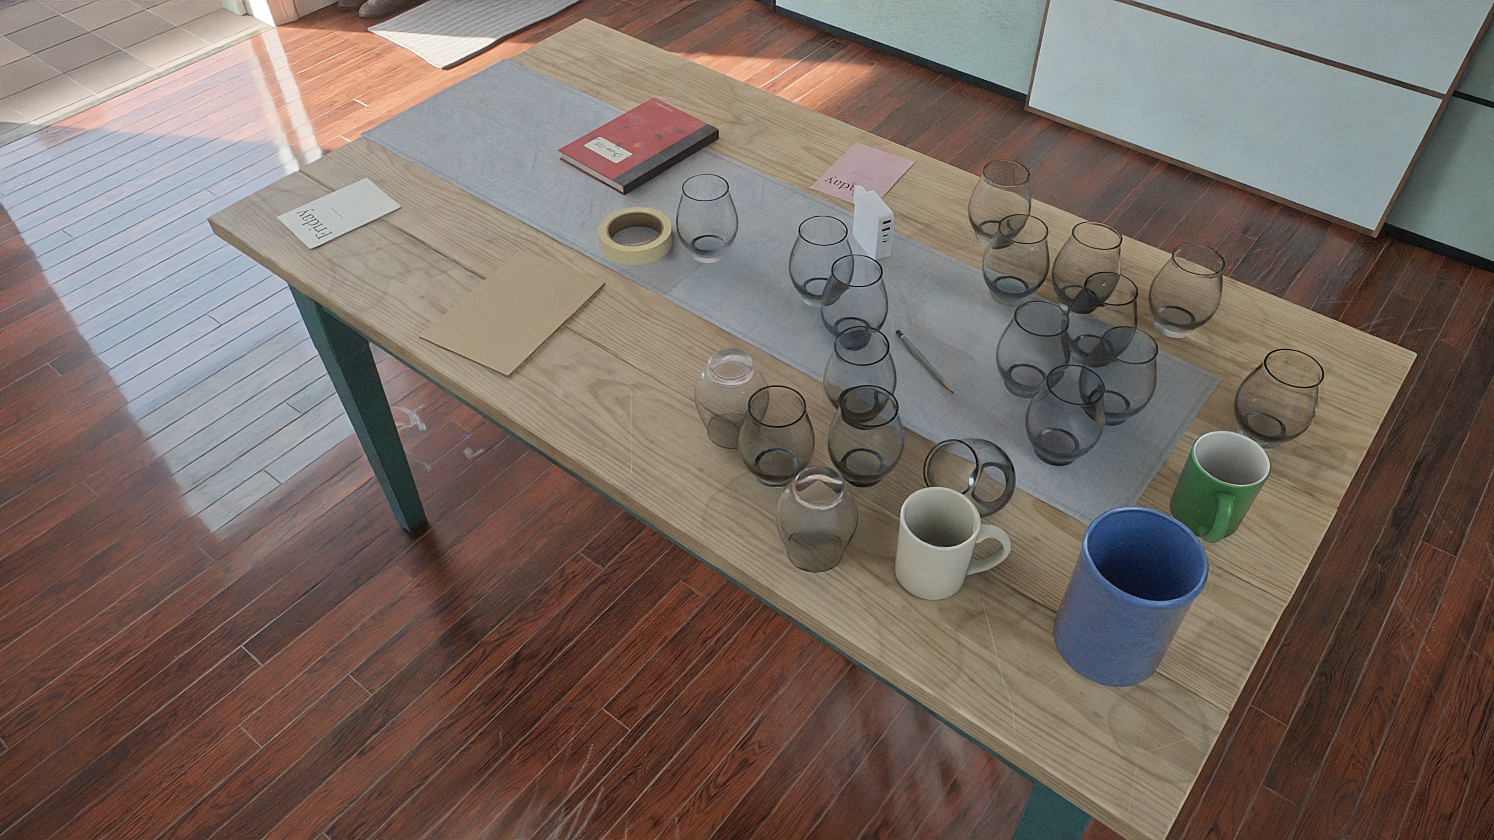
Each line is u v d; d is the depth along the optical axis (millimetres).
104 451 2246
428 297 1434
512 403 1297
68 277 2645
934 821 1696
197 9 3635
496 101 1778
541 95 1791
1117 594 928
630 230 1532
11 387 2379
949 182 1614
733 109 1761
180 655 1909
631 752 1778
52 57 3409
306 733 1804
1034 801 1125
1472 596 1983
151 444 2259
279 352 2454
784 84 3274
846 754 1774
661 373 1332
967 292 1434
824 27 3477
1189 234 2747
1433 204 2613
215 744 1792
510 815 1705
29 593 2001
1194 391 1304
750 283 1449
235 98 3231
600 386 1316
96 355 2450
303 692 1857
